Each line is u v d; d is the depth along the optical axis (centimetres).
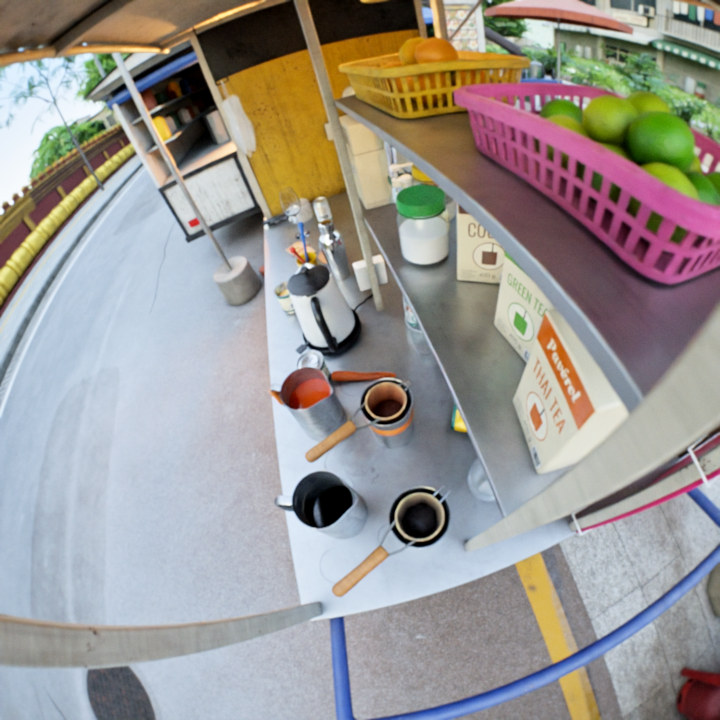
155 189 625.5
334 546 62.6
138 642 15.8
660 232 9.6
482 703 31.1
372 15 86.4
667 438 6.3
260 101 108.6
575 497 12.4
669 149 9.2
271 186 141.9
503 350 43.7
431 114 31.2
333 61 101.1
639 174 8.6
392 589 55.0
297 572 60.4
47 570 142.8
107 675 97.8
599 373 21.0
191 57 160.6
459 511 61.4
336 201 148.9
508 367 42.0
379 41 96.5
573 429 23.4
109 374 248.6
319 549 62.8
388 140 30.2
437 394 78.5
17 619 8.0
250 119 113.8
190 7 50.5
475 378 42.2
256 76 99.3
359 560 59.9
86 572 141.3
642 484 51.9
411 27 92.2
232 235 334.8
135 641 15.6
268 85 103.8
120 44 50.7
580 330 12.3
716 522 35.4
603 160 10.1
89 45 35.9
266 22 81.4
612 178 10.1
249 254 298.6
